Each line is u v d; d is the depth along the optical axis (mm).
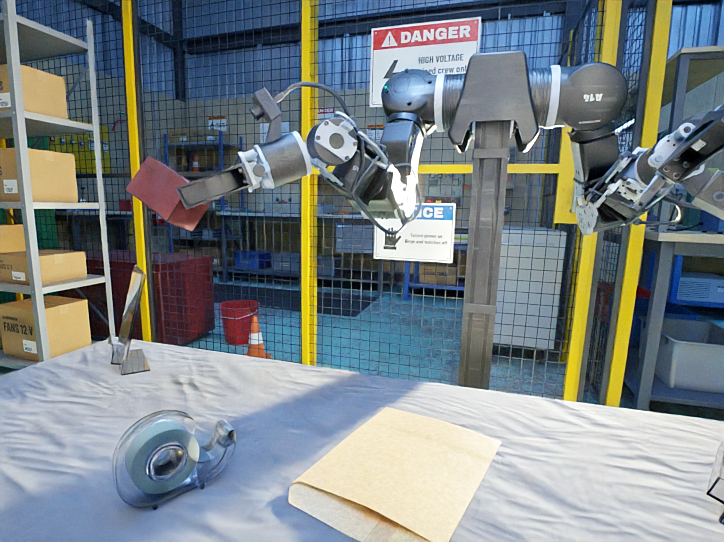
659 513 335
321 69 5248
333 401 530
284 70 5401
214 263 5627
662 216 1714
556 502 349
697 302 3759
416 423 472
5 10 1794
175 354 685
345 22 5051
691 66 1734
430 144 4904
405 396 548
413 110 737
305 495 350
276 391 555
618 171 613
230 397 535
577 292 1688
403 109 740
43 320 2070
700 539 306
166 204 465
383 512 324
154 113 5313
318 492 355
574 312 1706
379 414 496
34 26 1910
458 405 525
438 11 4708
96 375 592
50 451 405
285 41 5275
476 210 765
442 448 422
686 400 1805
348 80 5118
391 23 4888
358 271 5382
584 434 458
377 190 633
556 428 471
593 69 642
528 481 376
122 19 2211
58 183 2186
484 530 317
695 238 1665
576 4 4024
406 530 313
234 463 396
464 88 706
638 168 524
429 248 1853
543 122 707
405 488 354
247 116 5577
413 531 308
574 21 4055
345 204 5353
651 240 1876
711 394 1855
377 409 511
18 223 2621
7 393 527
